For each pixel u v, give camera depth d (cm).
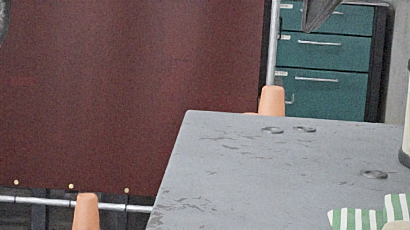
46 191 362.1
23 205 422.8
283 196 88.4
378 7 520.8
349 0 519.2
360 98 530.2
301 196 88.7
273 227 79.1
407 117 103.4
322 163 101.7
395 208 77.9
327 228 79.7
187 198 85.8
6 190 443.5
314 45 525.5
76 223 283.2
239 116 123.6
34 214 364.1
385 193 91.5
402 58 490.8
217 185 90.6
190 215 80.9
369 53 525.1
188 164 97.7
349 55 525.7
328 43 521.0
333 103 531.4
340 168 100.1
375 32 524.6
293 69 528.6
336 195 89.8
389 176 98.0
